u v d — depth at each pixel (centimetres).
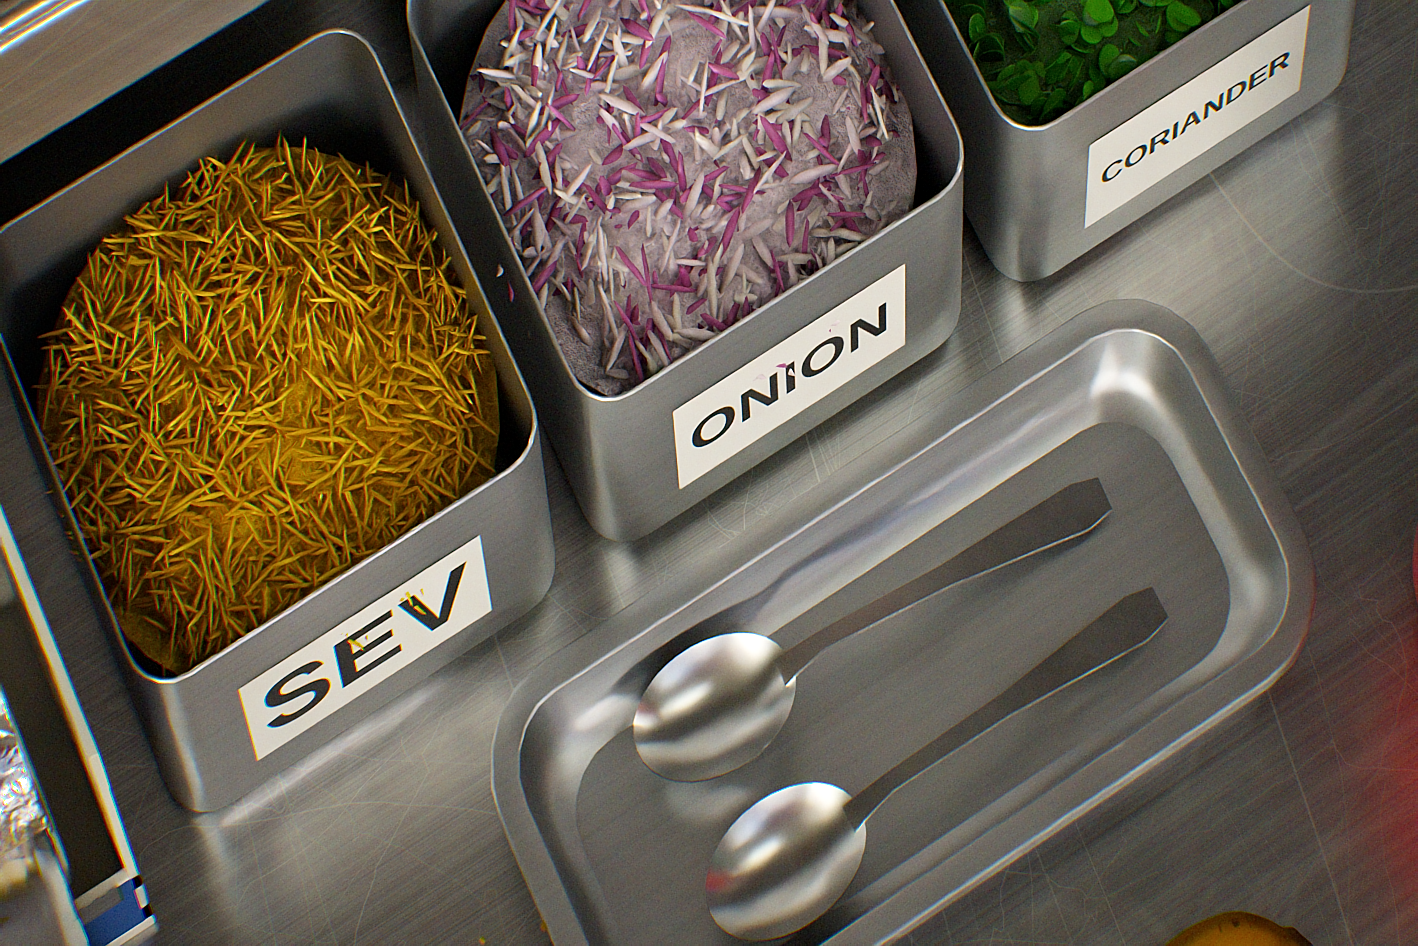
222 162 110.9
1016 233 112.1
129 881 105.9
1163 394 112.5
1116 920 107.8
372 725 110.1
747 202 109.3
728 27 111.8
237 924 108.2
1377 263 114.5
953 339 113.9
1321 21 112.5
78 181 108.1
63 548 112.1
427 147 114.3
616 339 108.3
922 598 109.9
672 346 108.8
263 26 111.7
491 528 106.4
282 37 112.6
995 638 110.5
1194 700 108.0
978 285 114.5
